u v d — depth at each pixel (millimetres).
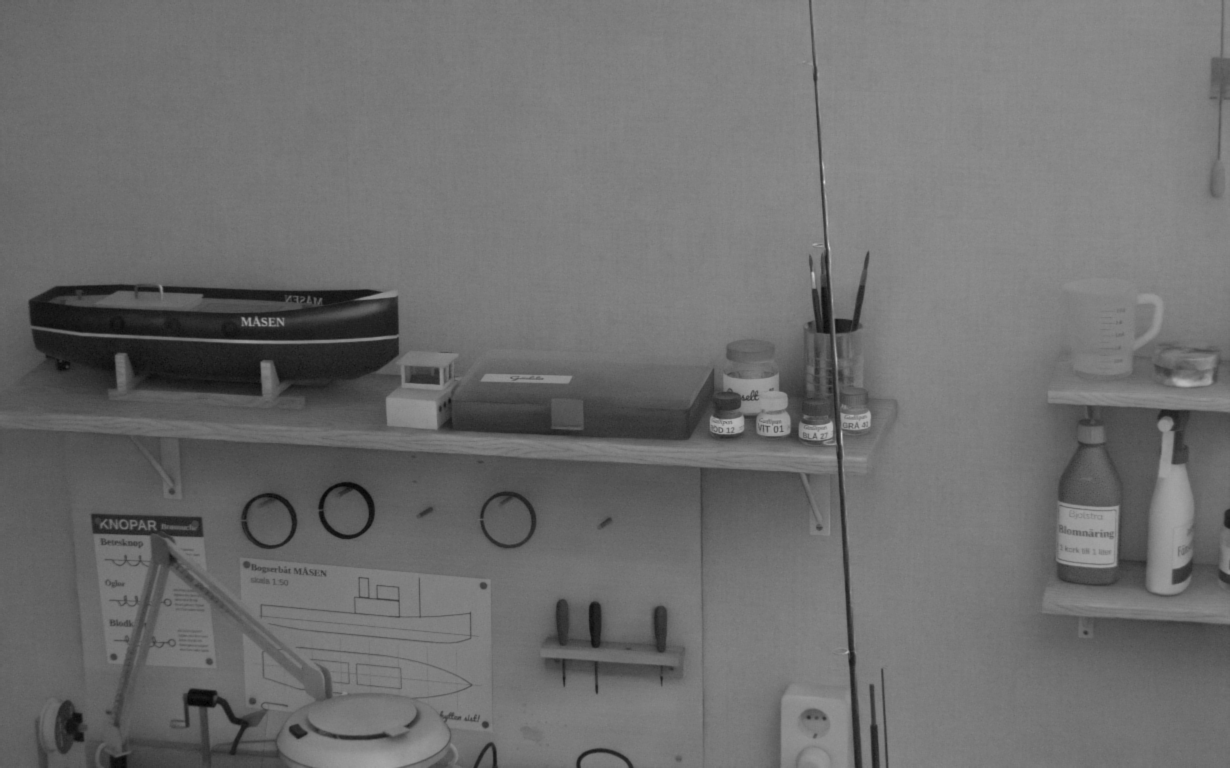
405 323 3679
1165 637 3575
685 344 3607
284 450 3750
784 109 3499
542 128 3571
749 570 3670
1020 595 3601
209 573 3822
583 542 3695
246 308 3627
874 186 3501
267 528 3786
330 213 3661
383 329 3564
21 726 3965
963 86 3445
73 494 3835
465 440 3459
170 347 3577
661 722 3740
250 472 3769
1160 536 3418
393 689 3809
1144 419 3506
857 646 3666
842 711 3653
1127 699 3608
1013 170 3459
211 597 3553
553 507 3691
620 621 3713
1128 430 3515
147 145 3690
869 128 3483
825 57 3471
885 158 3489
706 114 3522
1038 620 3605
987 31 3420
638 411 3537
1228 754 3599
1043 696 3631
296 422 3520
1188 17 3364
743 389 3483
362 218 3654
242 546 3801
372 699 3387
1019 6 3404
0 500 3875
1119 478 3454
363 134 3623
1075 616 3593
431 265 3651
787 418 3424
